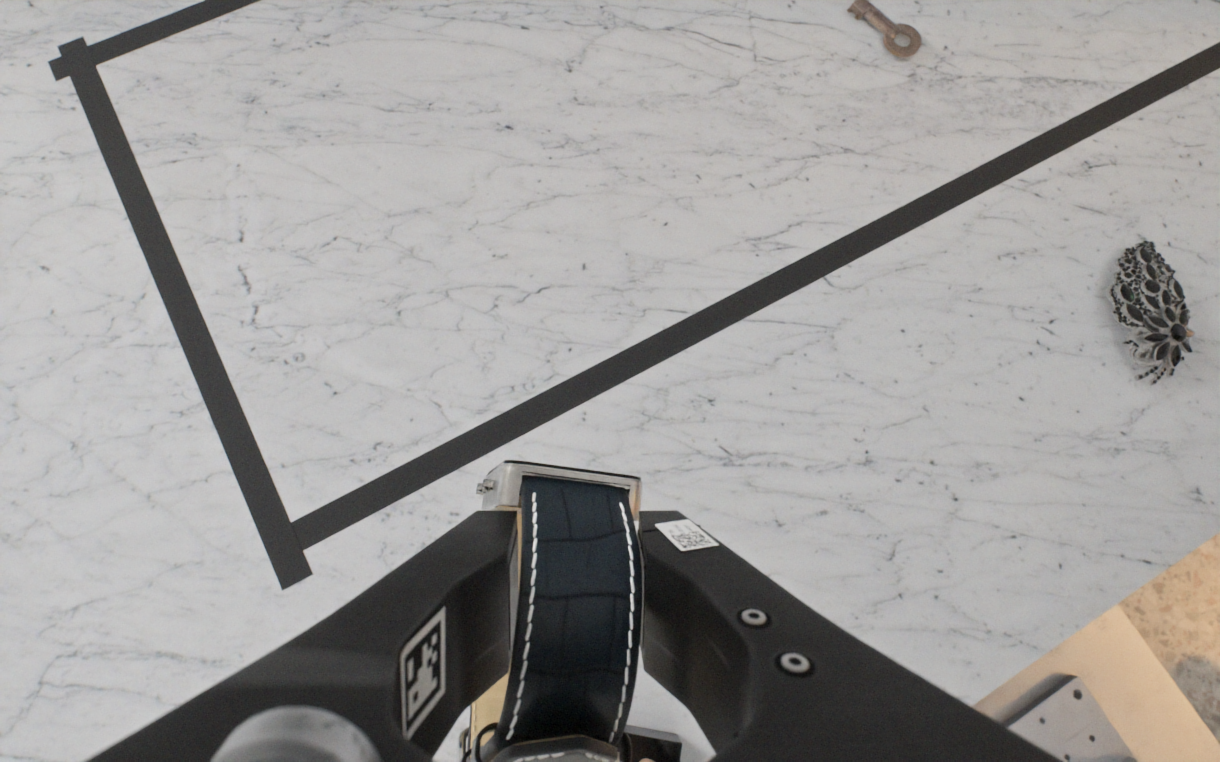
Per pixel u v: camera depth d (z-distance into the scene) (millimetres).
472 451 385
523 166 435
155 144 429
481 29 462
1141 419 406
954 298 422
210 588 361
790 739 76
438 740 107
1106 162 453
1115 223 440
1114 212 443
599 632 121
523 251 419
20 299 399
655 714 353
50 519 367
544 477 143
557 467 143
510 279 414
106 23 451
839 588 373
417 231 420
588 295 413
